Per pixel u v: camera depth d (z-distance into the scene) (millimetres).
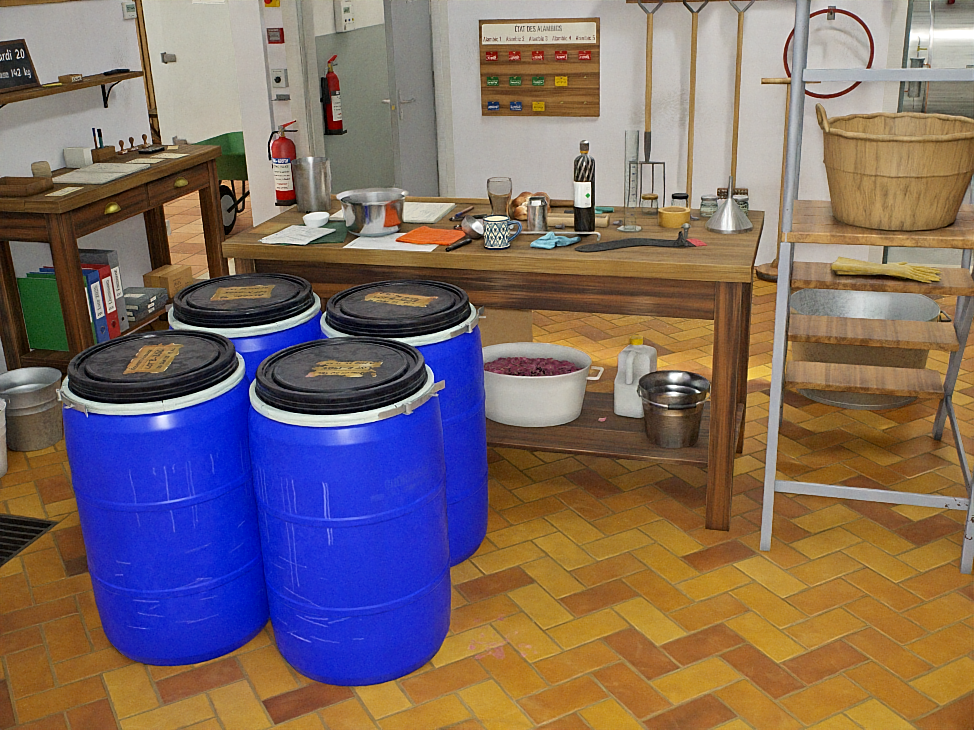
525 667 2834
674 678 2771
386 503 2596
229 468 2766
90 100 5068
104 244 5246
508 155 6443
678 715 2638
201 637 2851
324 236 3592
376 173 8447
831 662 2810
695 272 3156
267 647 2956
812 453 3952
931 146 2804
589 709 2670
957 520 3465
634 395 3775
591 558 3328
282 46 6608
